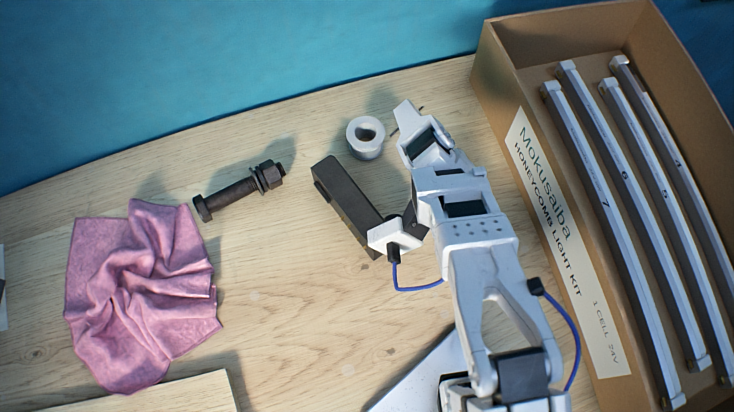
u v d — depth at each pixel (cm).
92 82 50.5
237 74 58.6
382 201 59.3
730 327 51.6
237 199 57.5
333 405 51.1
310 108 64.1
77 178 61.4
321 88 66.6
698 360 48.4
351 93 64.8
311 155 61.7
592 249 44.9
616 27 61.1
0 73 42.9
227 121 63.7
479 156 61.2
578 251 47.9
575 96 62.0
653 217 54.9
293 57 59.0
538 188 53.7
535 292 30.3
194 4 46.1
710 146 53.5
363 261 56.7
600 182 56.6
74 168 63.8
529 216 58.3
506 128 57.9
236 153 62.0
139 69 51.7
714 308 50.4
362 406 51.0
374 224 53.5
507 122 57.1
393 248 42.9
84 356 52.3
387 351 53.1
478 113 63.4
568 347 52.5
